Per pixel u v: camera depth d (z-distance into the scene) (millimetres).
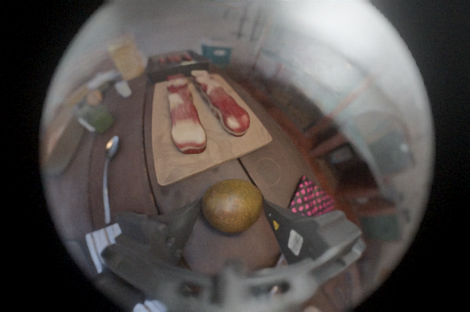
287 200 170
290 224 55
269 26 944
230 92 268
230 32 974
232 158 172
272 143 230
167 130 164
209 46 886
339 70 876
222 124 179
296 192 182
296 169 211
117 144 130
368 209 769
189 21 616
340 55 727
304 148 1363
